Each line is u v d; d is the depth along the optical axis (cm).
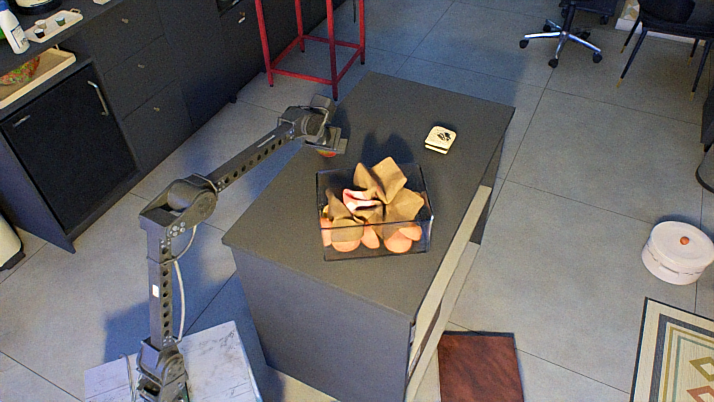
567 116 302.5
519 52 352.8
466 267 216.9
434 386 192.0
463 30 375.6
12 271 233.8
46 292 225.4
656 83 323.7
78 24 205.3
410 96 182.4
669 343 200.8
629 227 242.7
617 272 225.2
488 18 387.3
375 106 178.8
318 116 135.6
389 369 147.1
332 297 134.8
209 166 279.9
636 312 211.2
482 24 381.1
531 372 194.7
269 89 329.3
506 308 214.2
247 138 295.7
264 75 340.7
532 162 275.7
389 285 127.4
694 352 197.8
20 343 208.4
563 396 188.0
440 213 143.6
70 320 215.3
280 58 330.3
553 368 195.6
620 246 235.1
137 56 238.2
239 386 129.7
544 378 192.9
